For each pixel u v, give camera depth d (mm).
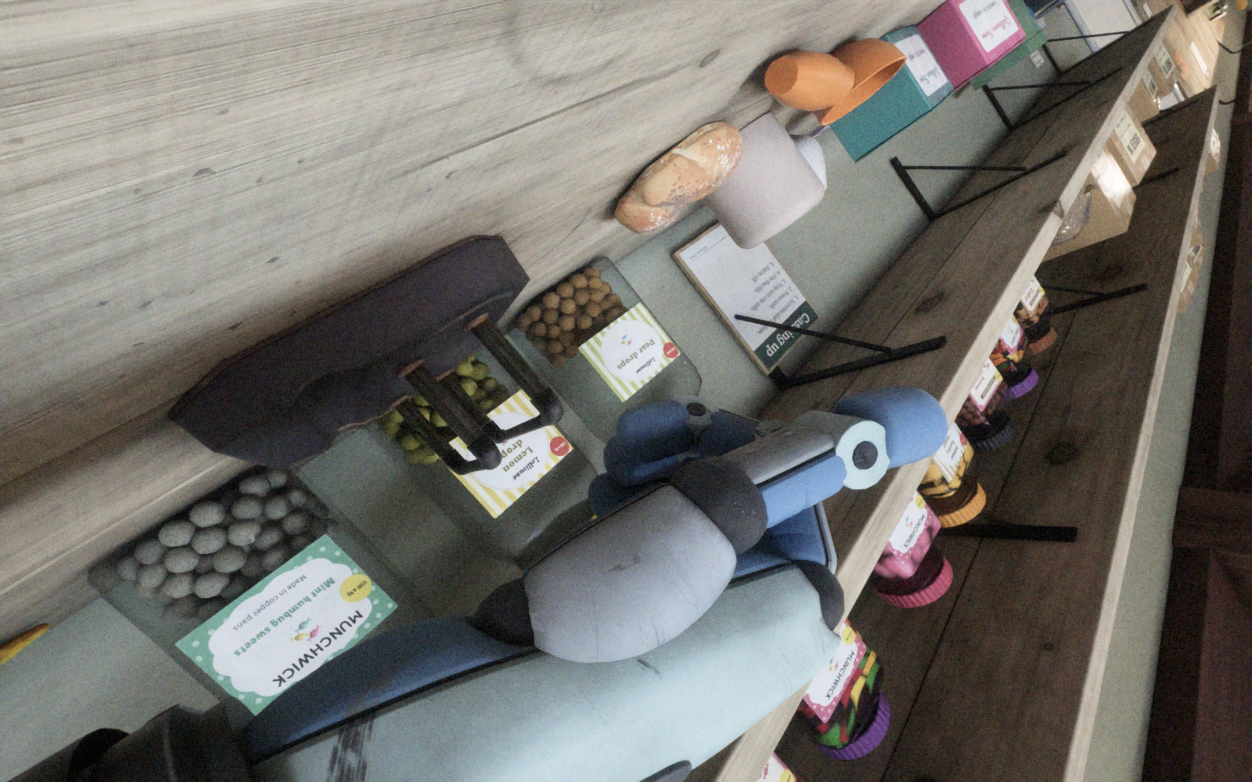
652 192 267
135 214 75
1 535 153
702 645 74
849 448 92
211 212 86
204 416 149
